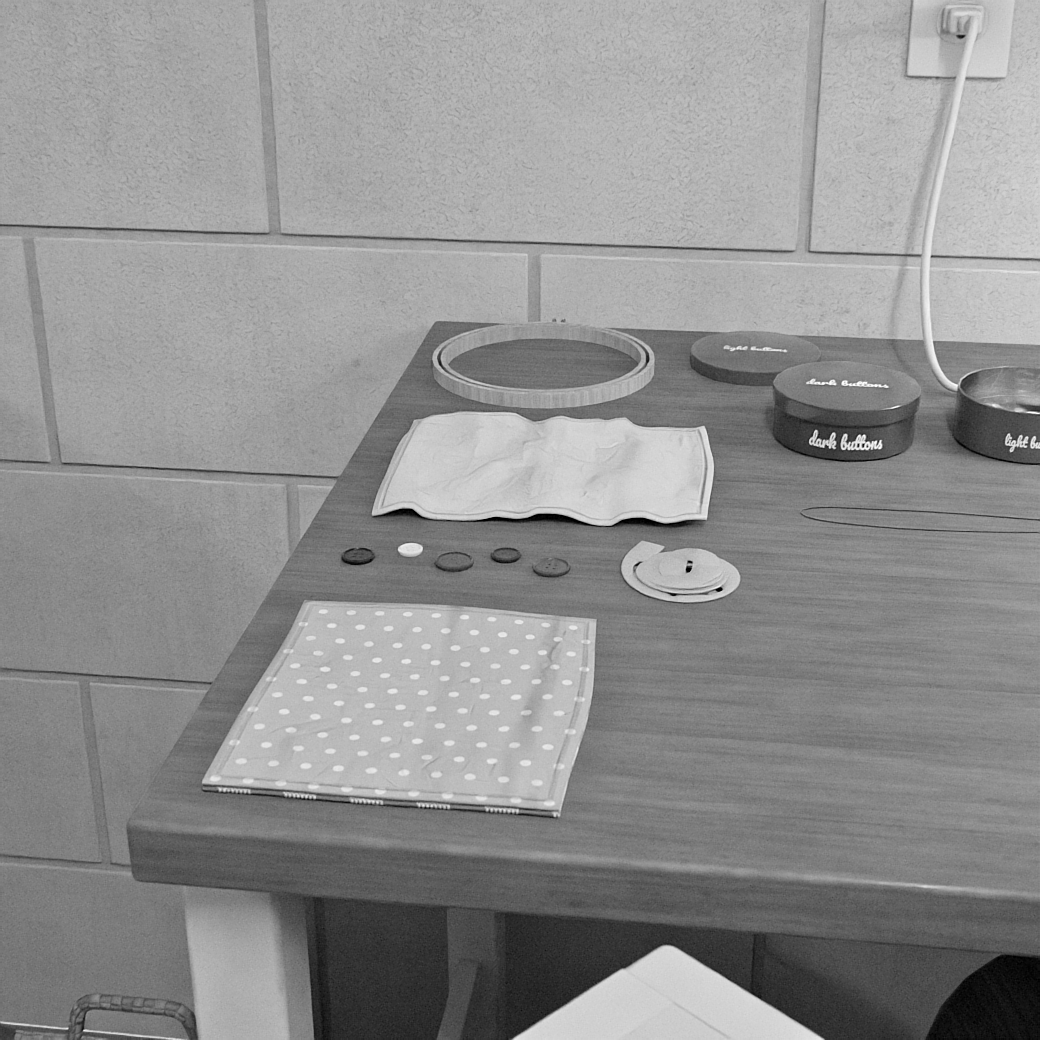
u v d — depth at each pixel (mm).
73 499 1480
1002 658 862
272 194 1348
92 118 1339
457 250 1345
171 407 1431
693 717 812
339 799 748
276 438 1429
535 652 860
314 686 830
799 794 753
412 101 1299
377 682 837
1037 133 1245
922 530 1000
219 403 1424
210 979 804
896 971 1560
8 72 1334
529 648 864
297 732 793
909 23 1227
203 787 756
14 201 1377
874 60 1240
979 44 1221
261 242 1365
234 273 1375
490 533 999
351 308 1373
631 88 1272
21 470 1478
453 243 1344
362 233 1347
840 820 735
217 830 733
